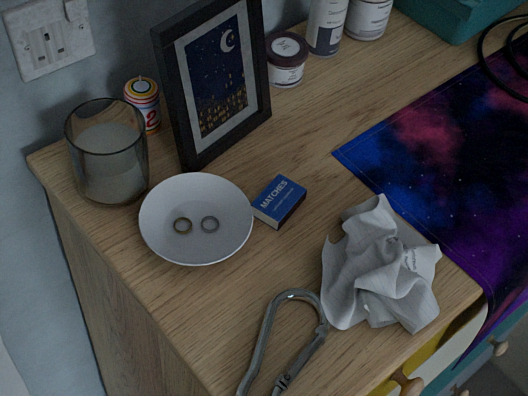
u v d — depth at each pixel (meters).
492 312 0.700
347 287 0.645
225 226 0.694
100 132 0.698
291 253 0.685
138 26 0.753
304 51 0.815
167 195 0.704
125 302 0.754
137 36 0.762
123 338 0.874
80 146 0.683
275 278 0.665
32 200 0.826
